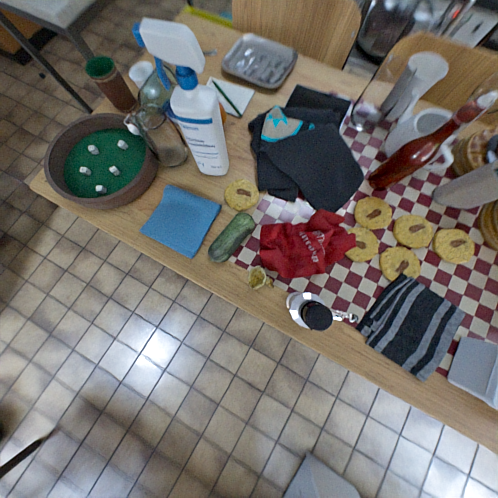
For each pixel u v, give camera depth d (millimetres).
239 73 473
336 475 893
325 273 385
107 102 487
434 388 340
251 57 492
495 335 354
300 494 819
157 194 431
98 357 1050
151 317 1087
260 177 412
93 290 1126
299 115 430
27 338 1079
